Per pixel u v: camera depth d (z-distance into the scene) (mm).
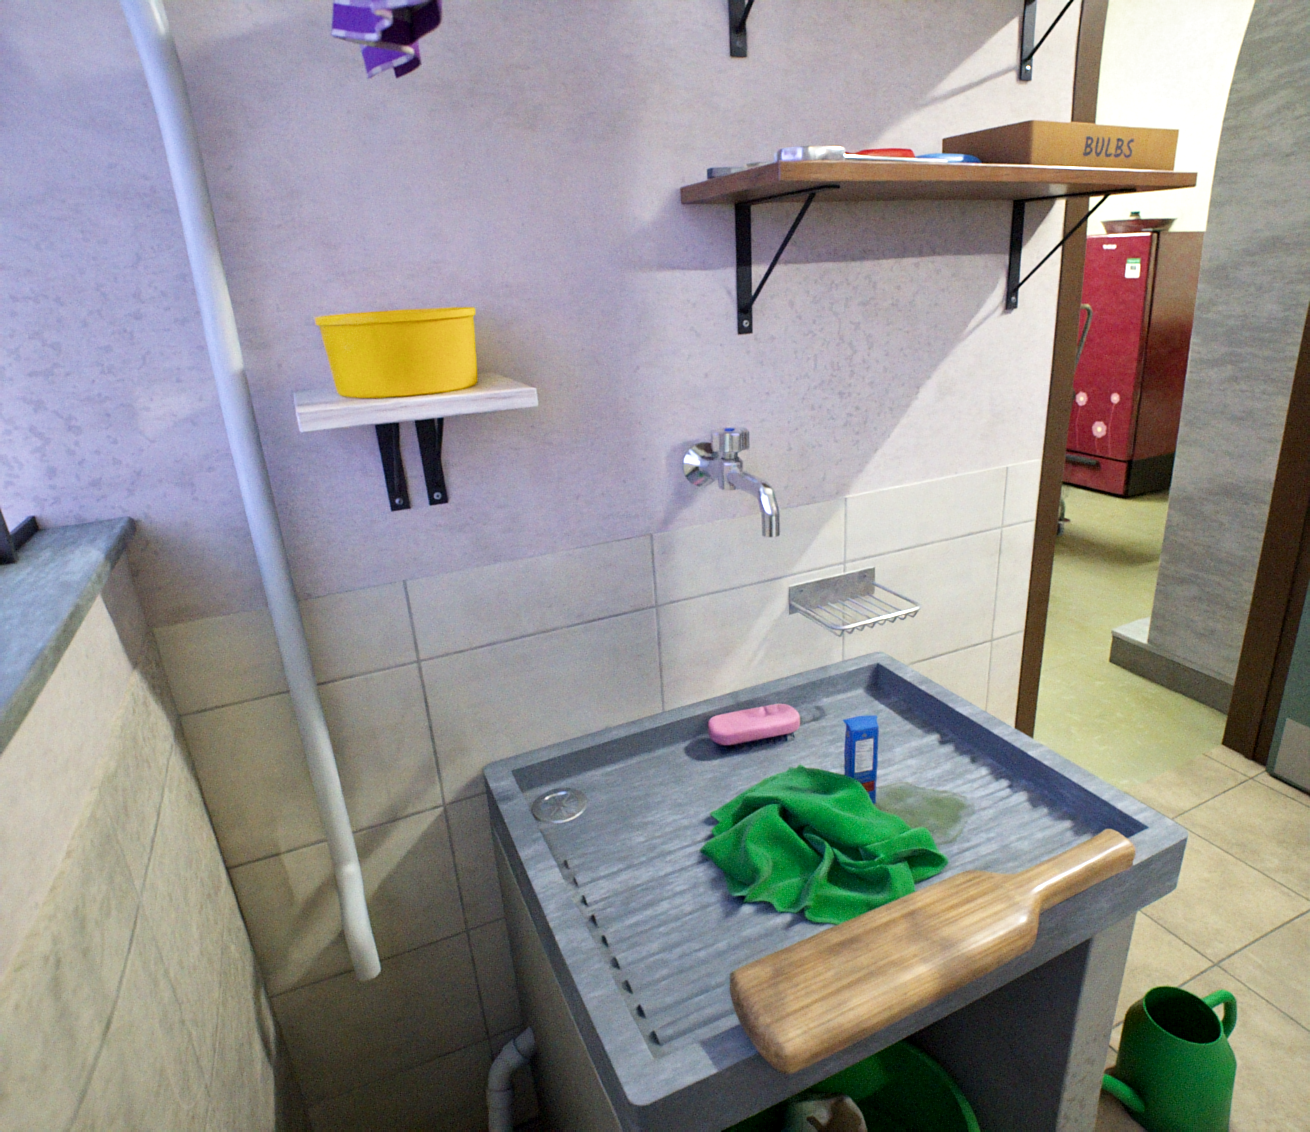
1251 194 1860
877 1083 1185
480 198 821
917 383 1129
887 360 1096
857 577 1176
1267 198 1833
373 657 904
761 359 1012
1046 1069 967
